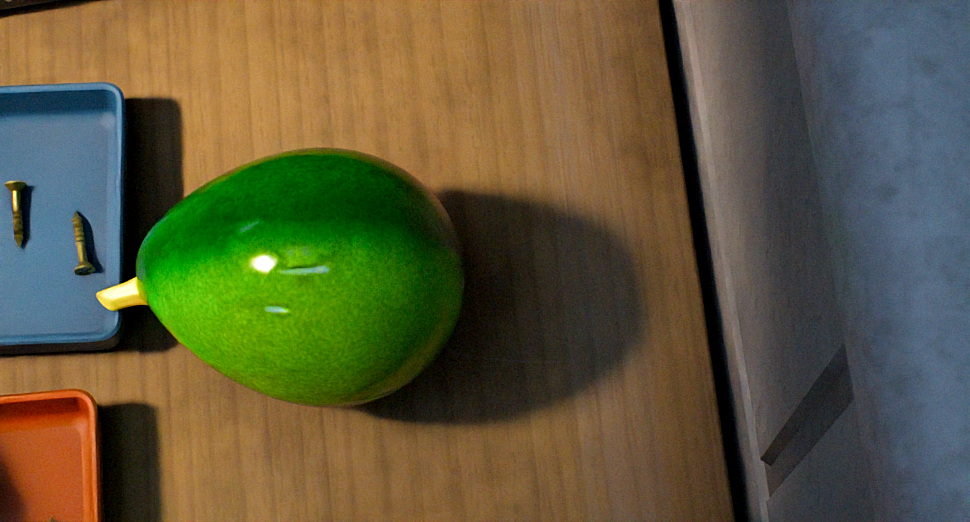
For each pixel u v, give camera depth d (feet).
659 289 2.215
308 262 1.906
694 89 2.267
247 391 2.168
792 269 1.798
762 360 1.990
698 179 2.297
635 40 2.321
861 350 0.967
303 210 1.924
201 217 1.975
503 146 2.273
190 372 2.175
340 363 1.939
